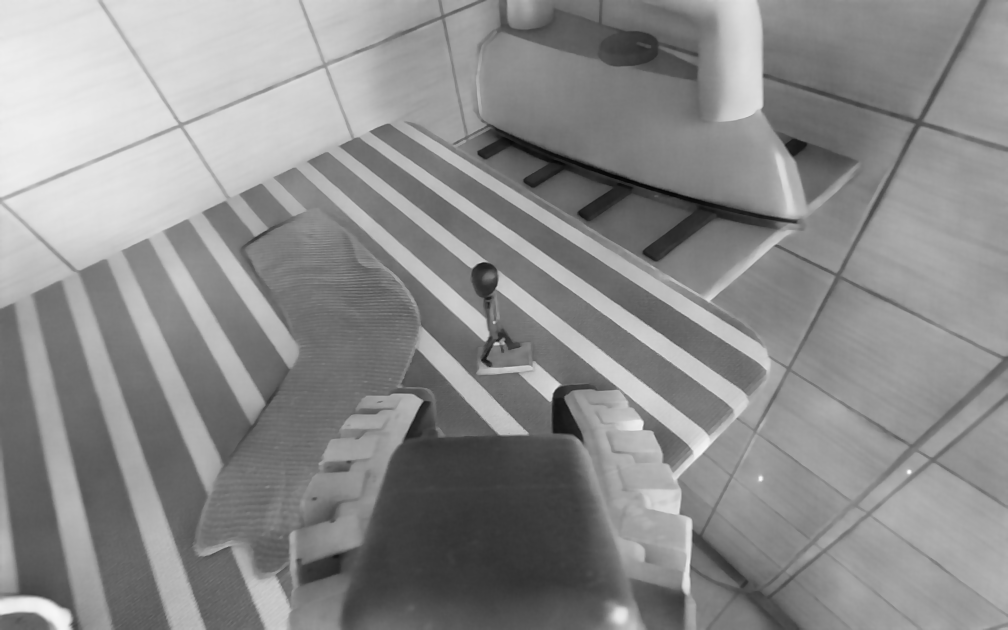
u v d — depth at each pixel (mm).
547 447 56
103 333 318
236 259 352
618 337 273
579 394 146
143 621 207
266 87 500
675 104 328
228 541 221
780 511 754
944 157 351
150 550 225
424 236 346
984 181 341
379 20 535
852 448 571
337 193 390
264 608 205
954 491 497
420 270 324
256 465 242
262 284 332
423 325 294
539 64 379
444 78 622
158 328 316
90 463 258
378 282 316
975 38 306
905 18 326
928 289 409
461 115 667
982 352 404
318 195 391
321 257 336
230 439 258
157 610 209
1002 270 362
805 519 716
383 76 571
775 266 513
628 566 85
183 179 497
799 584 831
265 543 219
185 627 204
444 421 252
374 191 387
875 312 456
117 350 307
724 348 262
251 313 316
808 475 657
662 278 298
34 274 460
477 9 601
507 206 357
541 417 247
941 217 373
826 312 497
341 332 291
